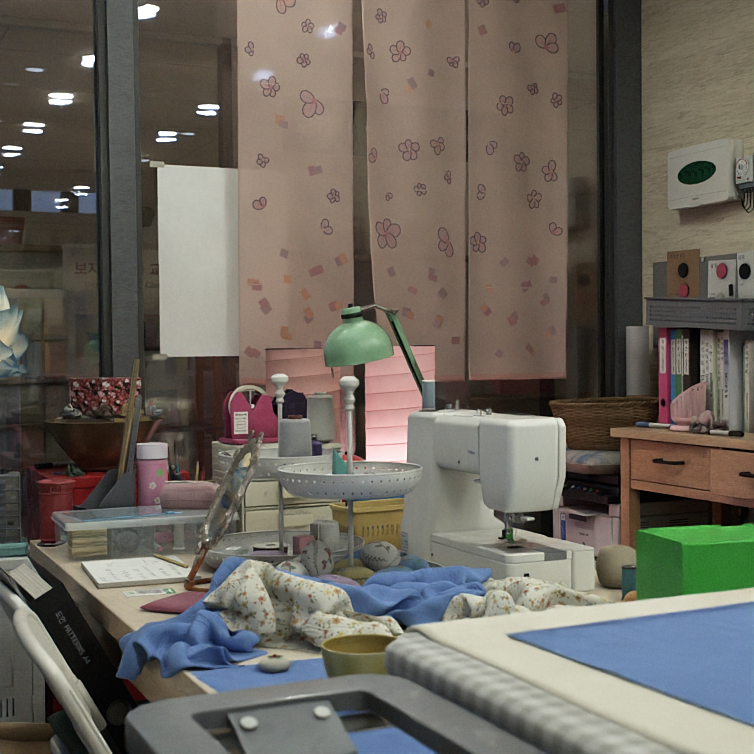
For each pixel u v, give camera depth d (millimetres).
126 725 919
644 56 4451
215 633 1708
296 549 2304
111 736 2022
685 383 3845
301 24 3884
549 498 2059
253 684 1536
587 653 1030
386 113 3984
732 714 857
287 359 3483
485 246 4182
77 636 1989
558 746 843
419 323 4028
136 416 2769
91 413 3313
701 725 840
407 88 4010
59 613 1974
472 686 958
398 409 3698
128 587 2182
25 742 2907
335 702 986
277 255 3870
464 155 4115
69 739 2160
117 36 3691
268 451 2510
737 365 3679
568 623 1150
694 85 4203
